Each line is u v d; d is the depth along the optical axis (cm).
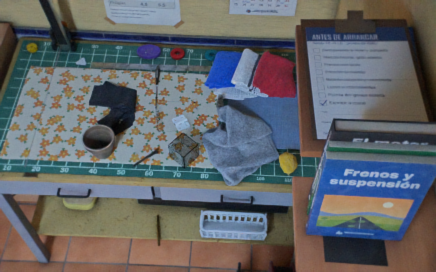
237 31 221.4
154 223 246.5
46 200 253.4
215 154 191.1
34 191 199.6
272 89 205.4
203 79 214.2
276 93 205.8
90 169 190.1
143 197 199.7
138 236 242.9
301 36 119.5
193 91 210.6
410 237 98.6
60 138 197.5
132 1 211.1
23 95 209.0
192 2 209.9
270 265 236.8
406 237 98.6
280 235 243.4
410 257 96.5
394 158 81.6
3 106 206.0
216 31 222.1
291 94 207.2
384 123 81.4
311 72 109.1
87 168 190.4
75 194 200.2
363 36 114.8
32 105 206.2
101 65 218.2
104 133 191.0
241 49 224.3
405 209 90.3
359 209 91.1
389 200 88.6
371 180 84.8
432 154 81.7
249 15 213.9
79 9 216.6
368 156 81.8
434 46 108.3
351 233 97.1
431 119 102.5
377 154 82.0
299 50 117.0
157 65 216.1
